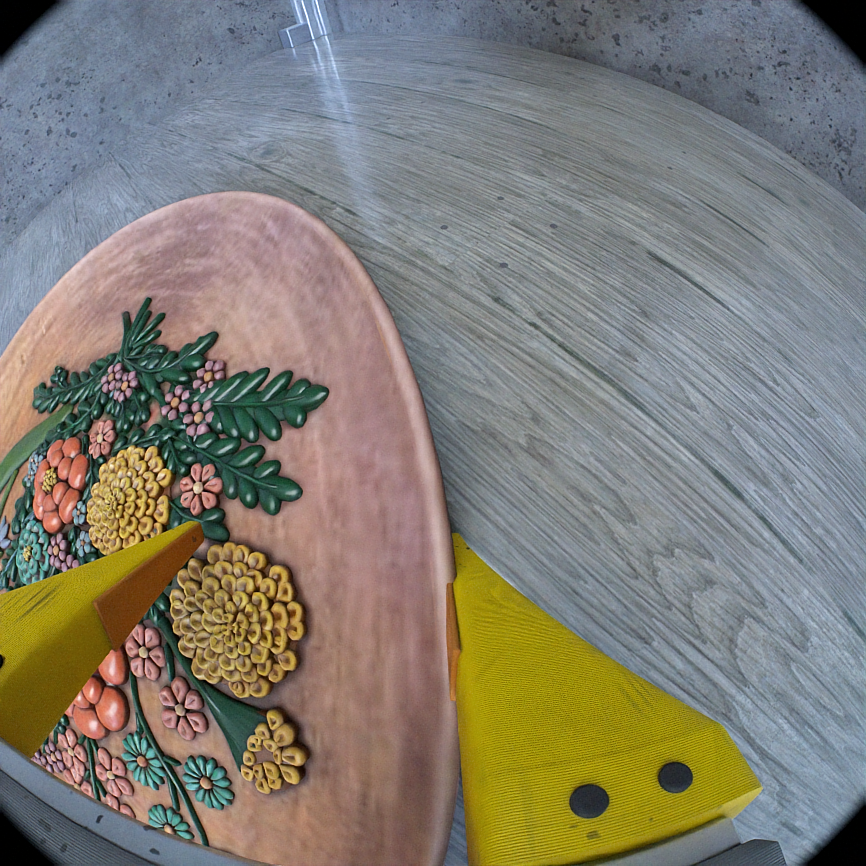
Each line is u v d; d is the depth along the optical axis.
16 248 0.312
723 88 0.195
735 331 0.133
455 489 0.123
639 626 0.100
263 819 0.075
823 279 0.140
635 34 0.210
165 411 0.133
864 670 0.072
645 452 0.120
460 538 0.103
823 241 0.151
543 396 0.132
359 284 0.118
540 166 0.186
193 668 0.095
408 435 0.097
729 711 0.083
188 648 0.098
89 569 0.068
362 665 0.088
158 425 0.132
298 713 0.089
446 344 0.145
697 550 0.105
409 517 0.092
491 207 0.174
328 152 0.218
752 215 0.161
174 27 0.294
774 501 0.106
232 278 0.153
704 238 0.155
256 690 0.091
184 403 0.132
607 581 0.107
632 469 0.119
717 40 0.160
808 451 0.110
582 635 0.102
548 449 0.125
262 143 0.244
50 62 0.197
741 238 0.154
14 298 0.243
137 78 0.322
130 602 0.069
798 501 0.104
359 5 0.360
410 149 0.206
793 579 0.095
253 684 0.092
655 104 0.223
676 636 0.097
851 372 0.118
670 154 0.188
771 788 0.065
